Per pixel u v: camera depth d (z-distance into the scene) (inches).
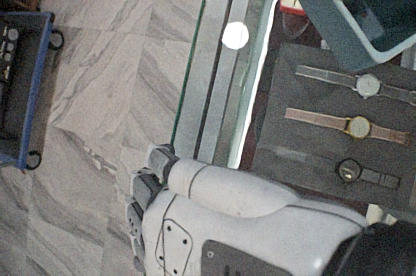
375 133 15.86
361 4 7.86
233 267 3.54
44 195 54.64
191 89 9.39
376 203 15.95
